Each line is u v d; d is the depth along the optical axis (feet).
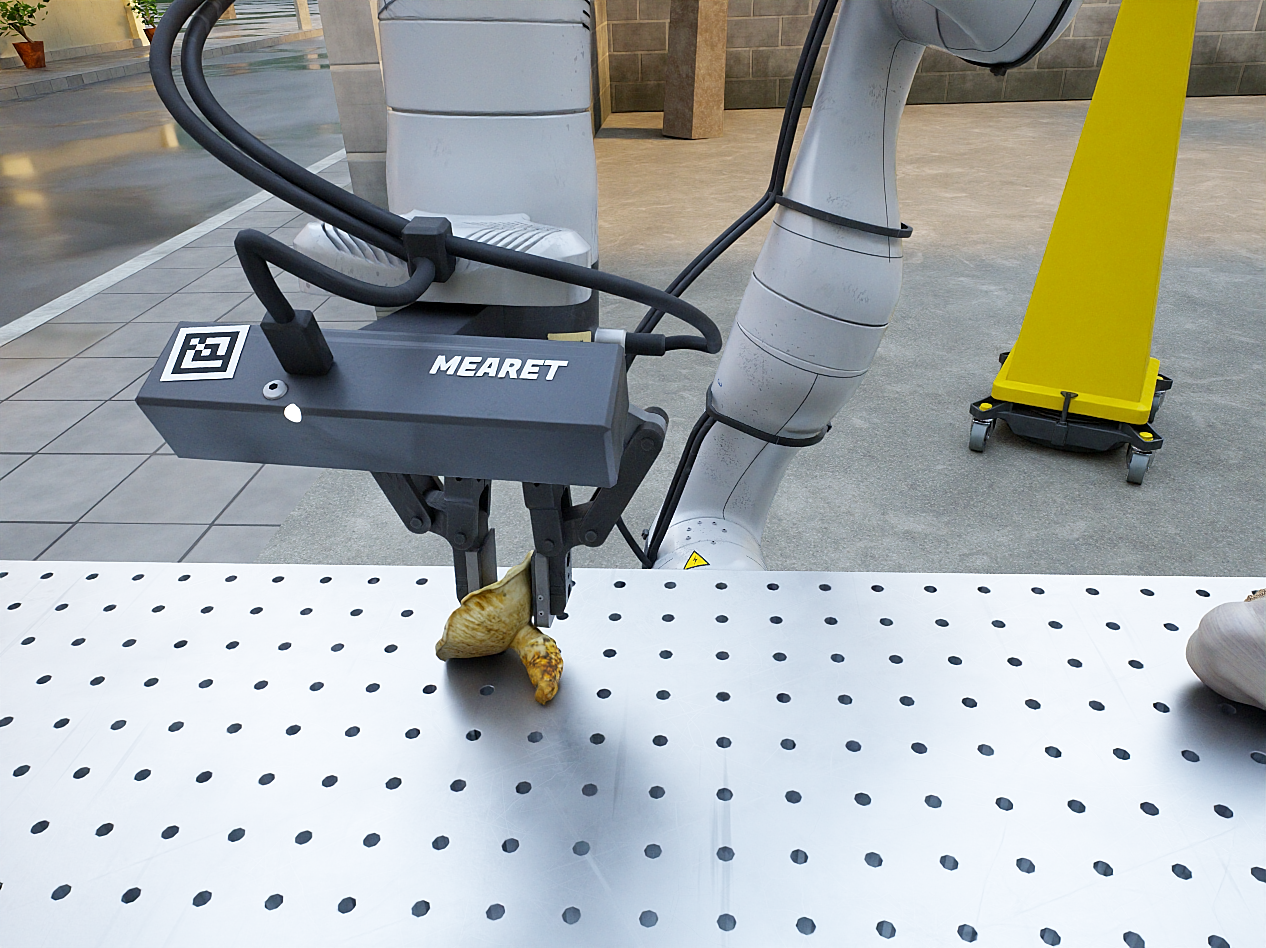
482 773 1.144
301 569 1.548
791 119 1.675
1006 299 9.538
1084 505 5.958
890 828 1.050
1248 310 9.007
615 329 1.115
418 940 0.951
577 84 0.969
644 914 0.974
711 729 1.195
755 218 1.735
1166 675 1.251
